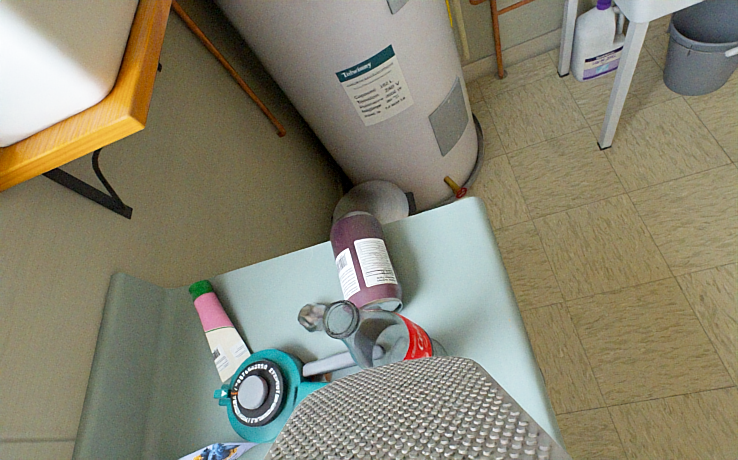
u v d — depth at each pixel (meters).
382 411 0.163
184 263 0.677
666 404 1.034
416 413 0.152
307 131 1.474
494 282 0.432
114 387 0.479
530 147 1.505
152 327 0.555
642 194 1.284
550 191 1.401
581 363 1.142
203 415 0.491
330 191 1.521
